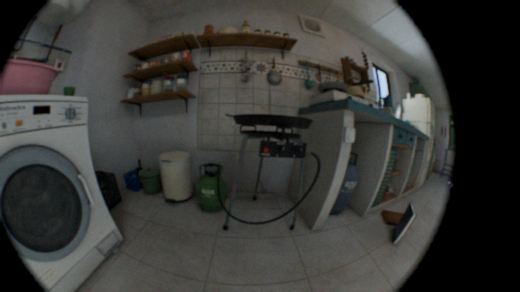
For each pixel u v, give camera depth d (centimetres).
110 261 30.6
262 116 50.2
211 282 34.2
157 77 112.8
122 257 36.6
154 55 102.6
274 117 48.1
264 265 42.7
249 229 72.1
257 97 105.0
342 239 43.9
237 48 96.8
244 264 44.8
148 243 52.5
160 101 117.8
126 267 31.5
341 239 44.3
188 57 86.2
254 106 107.0
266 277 35.1
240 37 80.7
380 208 51.6
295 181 103.2
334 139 55.1
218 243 60.4
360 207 60.3
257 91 103.9
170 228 69.2
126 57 89.8
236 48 96.9
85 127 33.9
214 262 46.5
